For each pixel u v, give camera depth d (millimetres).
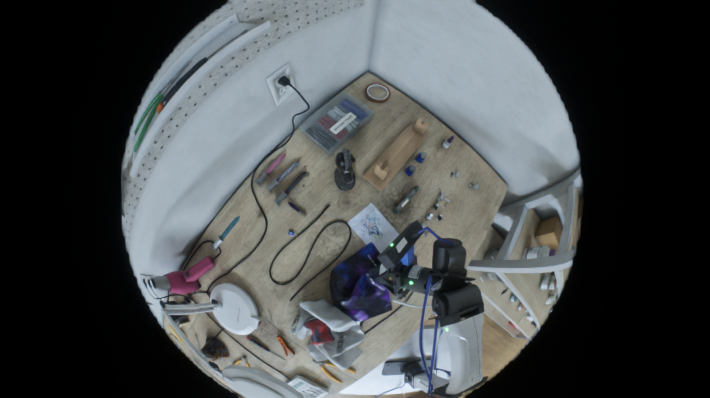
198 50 177
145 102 130
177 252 487
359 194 623
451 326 264
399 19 442
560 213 455
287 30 305
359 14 425
